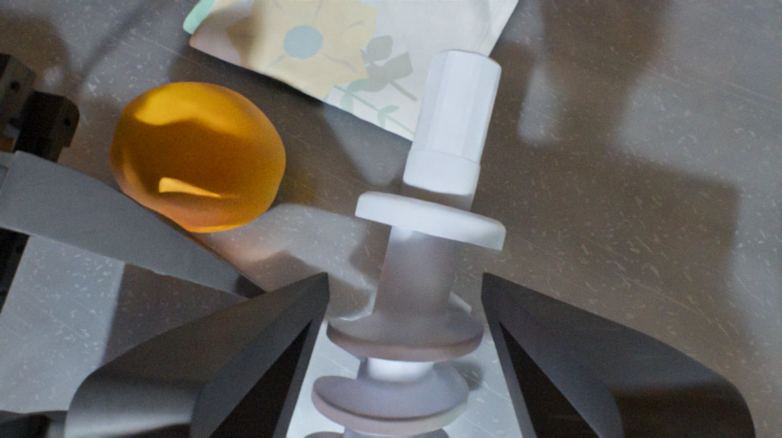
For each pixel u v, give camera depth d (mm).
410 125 226
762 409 189
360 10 245
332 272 218
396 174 229
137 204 126
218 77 252
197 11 255
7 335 224
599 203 216
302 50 239
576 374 81
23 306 227
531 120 230
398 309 130
